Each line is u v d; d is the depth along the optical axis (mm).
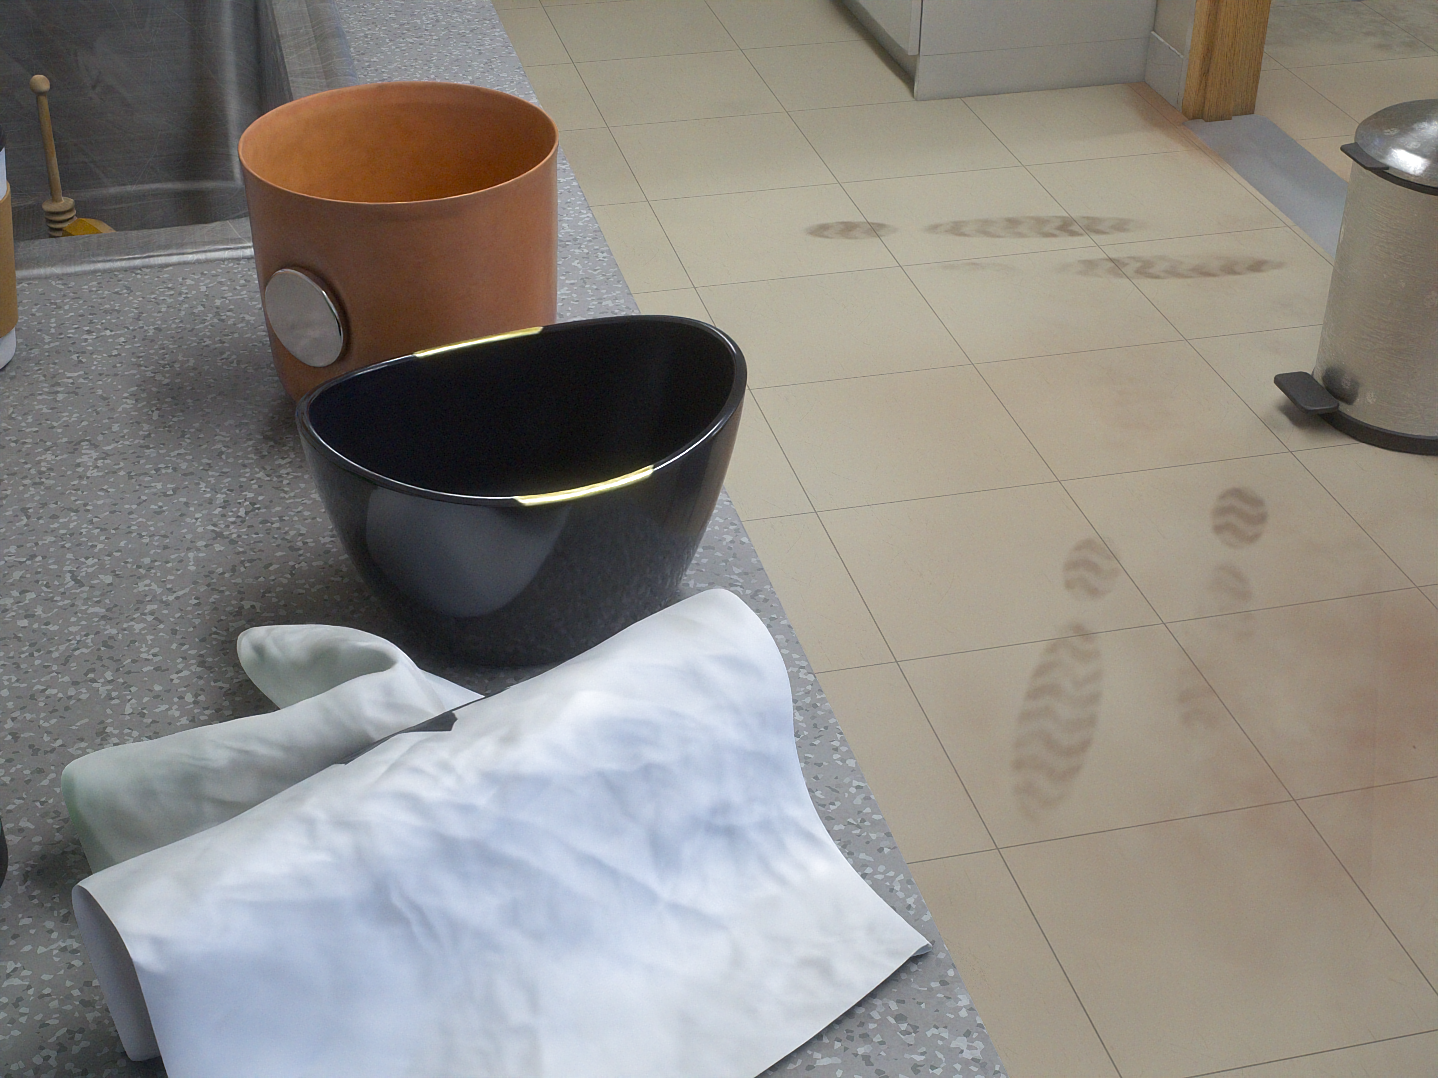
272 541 760
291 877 518
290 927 516
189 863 517
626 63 3731
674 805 579
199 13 1388
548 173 792
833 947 584
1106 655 2251
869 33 3870
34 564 747
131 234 972
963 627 2293
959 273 3030
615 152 3393
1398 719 2162
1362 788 2069
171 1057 512
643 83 3650
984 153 3401
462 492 748
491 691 686
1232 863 1976
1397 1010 1819
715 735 588
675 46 3805
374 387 714
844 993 569
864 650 2256
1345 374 2622
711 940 581
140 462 806
